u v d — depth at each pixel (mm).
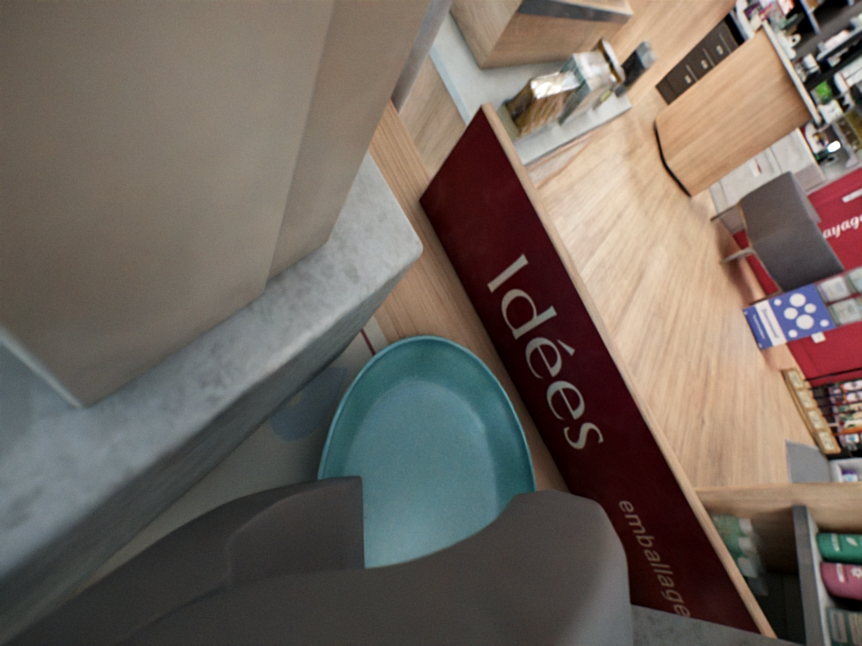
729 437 2513
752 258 4642
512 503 82
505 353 271
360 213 116
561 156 1457
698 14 2826
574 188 2309
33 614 98
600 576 52
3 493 58
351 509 117
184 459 86
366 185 121
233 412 87
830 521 1335
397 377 209
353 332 159
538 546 60
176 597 52
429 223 279
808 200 3800
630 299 2285
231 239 59
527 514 75
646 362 2141
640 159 3380
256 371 84
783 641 131
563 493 103
